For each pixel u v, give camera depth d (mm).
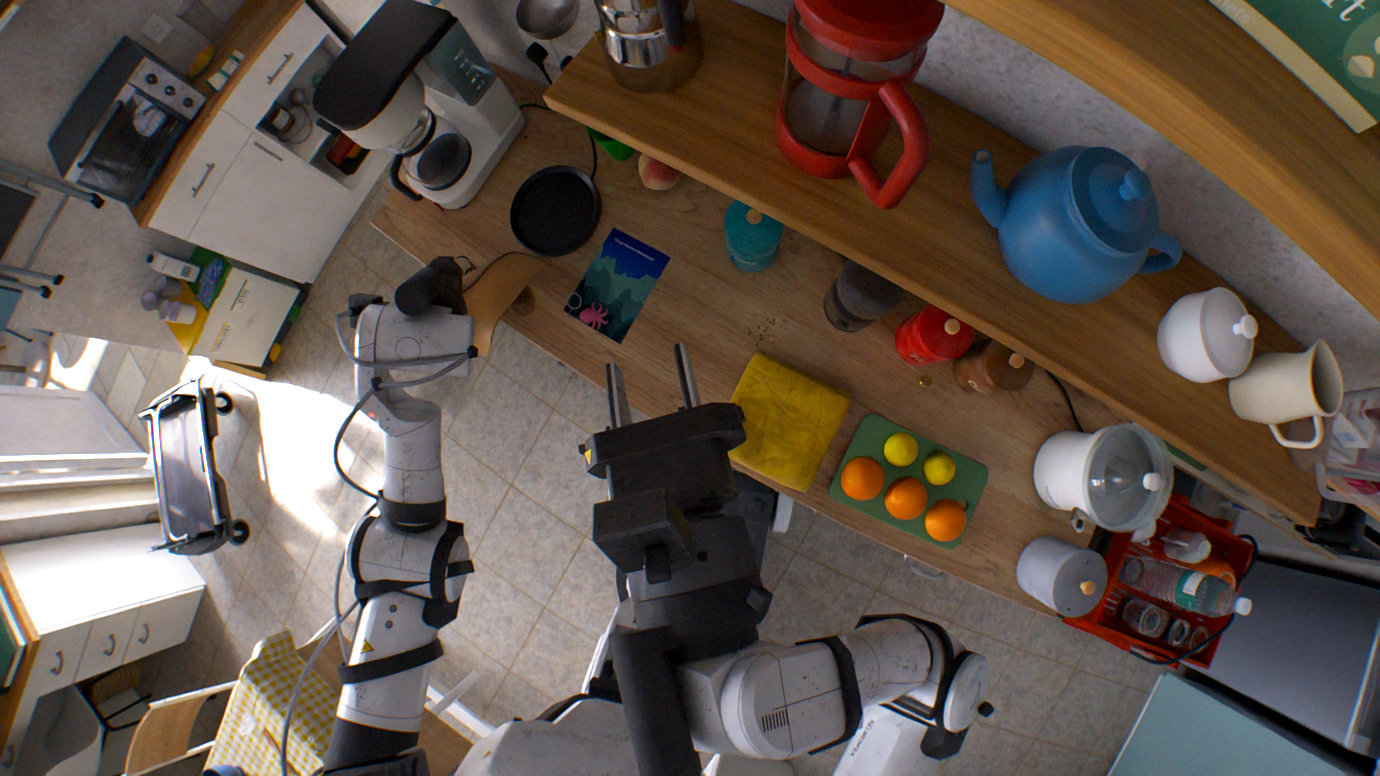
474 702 1351
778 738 199
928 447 770
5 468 865
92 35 751
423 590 404
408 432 422
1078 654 1388
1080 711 1317
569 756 342
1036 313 400
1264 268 358
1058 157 329
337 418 1630
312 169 1521
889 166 436
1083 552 614
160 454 1257
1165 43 132
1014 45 357
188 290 1297
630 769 343
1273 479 349
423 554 415
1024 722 1323
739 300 844
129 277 1127
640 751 196
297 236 1566
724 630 245
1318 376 302
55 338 1675
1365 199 118
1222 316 323
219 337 1362
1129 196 286
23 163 691
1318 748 720
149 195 948
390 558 400
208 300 1284
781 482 752
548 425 1646
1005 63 380
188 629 1291
